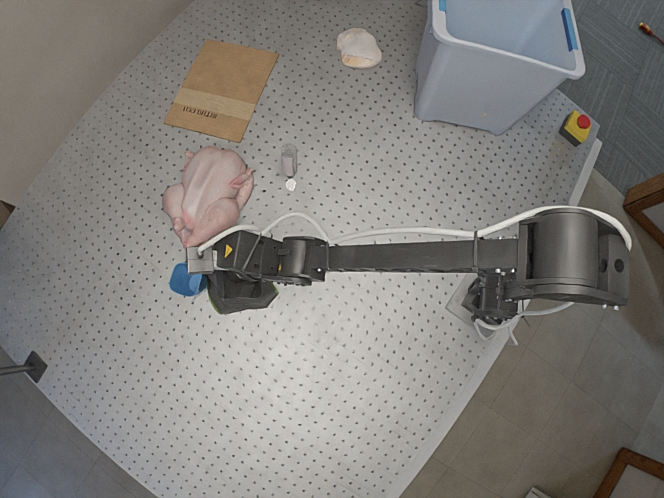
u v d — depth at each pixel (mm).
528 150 971
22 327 844
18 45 683
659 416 1549
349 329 880
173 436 823
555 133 985
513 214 939
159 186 917
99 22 839
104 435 813
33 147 903
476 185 947
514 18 794
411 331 884
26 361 819
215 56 977
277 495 811
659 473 1259
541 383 1565
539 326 1606
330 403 851
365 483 823
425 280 904
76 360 840
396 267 489
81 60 872
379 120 965
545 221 360
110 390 833
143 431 821
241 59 977
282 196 923
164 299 874
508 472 1495
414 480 1482
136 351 852
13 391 1461
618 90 1847
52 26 726
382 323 884
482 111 869
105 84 1014
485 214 936
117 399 830
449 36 635
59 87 863
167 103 954
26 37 688
